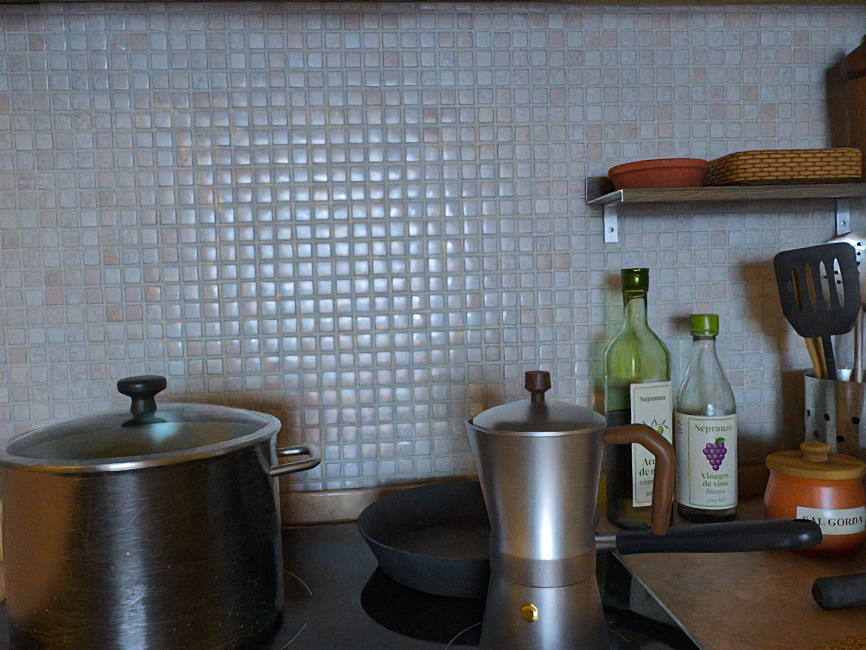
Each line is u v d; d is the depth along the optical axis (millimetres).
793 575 674
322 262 862
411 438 884
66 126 828
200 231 848
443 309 879
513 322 886
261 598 574
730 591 645
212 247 850
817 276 777
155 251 844
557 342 894
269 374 865
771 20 894
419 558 624
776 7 895
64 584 504
